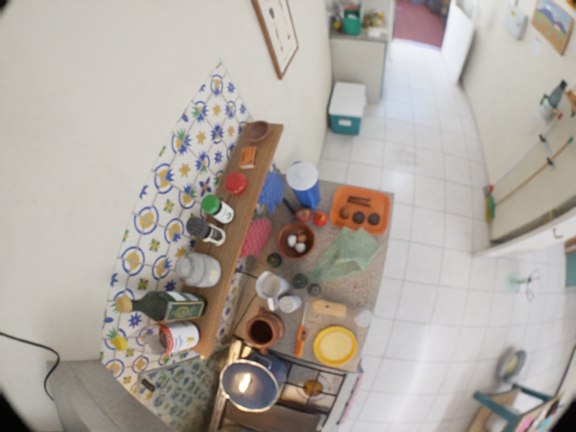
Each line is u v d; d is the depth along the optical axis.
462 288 1.419
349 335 0.793
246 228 0.608
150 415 0.196
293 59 1.045
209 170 0.620
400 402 1.144
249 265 0.983
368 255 0.908
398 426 1.017
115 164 0.326
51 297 0.187
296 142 1.374
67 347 0.191
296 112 1.265
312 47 1.310
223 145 0.661
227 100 0.621
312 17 1.177
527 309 1.048
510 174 1.236
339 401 0.684
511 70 0.988
